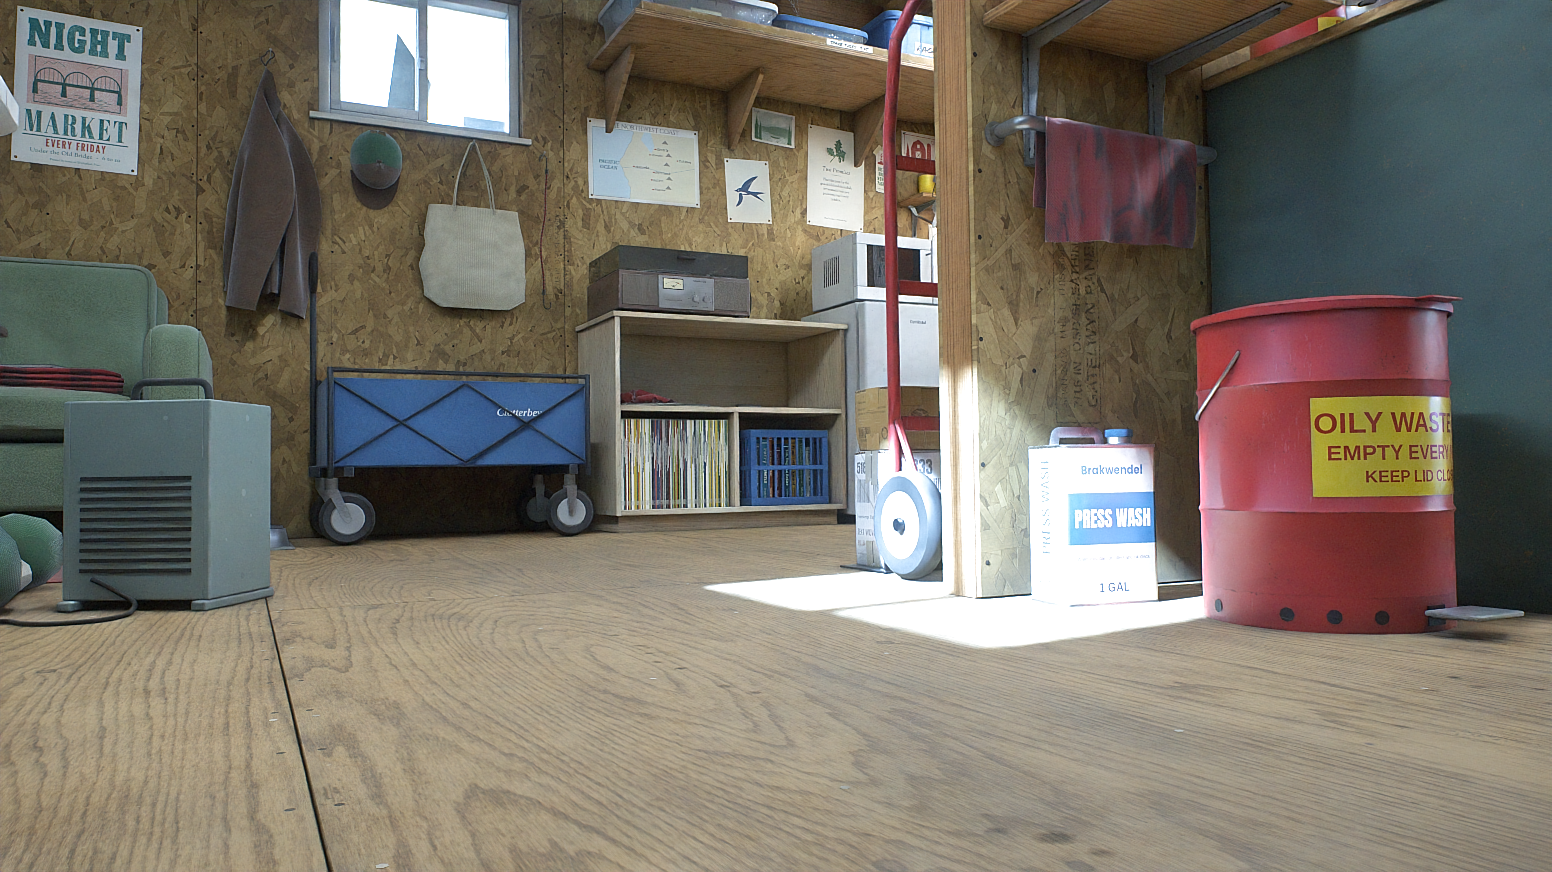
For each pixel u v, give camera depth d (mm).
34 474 2532
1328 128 1697
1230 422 1371
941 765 732
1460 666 1061
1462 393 1510
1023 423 1703
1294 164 1752
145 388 2653
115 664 1177
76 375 2700
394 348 3713
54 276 3036
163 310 3243
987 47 1697
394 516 3693
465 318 3828
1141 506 1586
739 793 674
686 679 1048
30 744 825
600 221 4072
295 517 3550
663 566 2313
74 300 3047
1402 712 869
